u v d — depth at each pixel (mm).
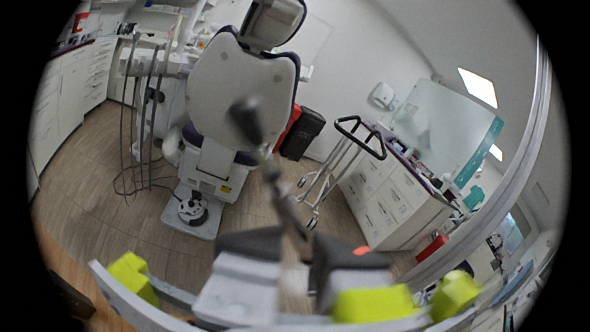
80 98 598
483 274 2084
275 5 347
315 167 2697
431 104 2061
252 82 541
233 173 933
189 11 1210
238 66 498
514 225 1890
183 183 938
